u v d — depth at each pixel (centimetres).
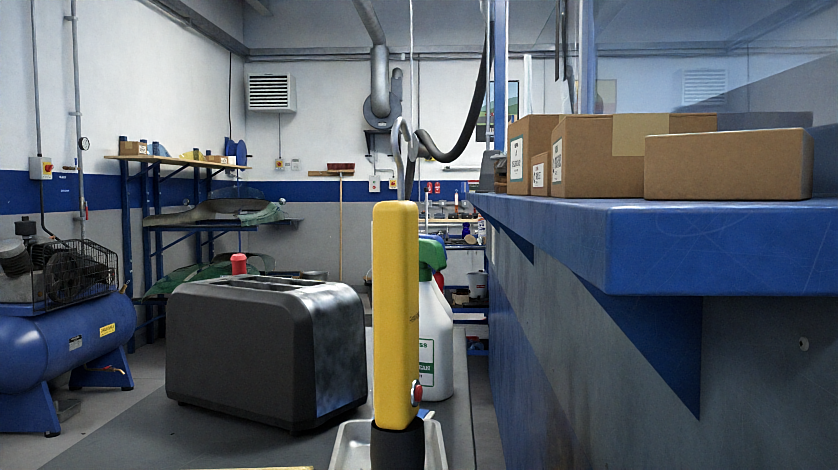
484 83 405.2
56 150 385.8
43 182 373.6
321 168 733.5
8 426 310.6
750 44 689.0
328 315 80.1
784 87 60.7
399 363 46.7
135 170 481.5
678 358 47.5
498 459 281.4
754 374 39.0
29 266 311.0
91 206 423.0
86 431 316.4
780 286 27.4
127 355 463.6
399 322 46.4
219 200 570.4
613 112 711.1
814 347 32.5
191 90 584.2
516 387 207.9
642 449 62.2
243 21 726.2
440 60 717.5
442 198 728.5
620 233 27.6
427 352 90.5
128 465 70.4
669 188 42.6
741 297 40.8
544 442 143.5
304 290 81.6
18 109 352.1
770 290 27.4
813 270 27.3
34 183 365.6
